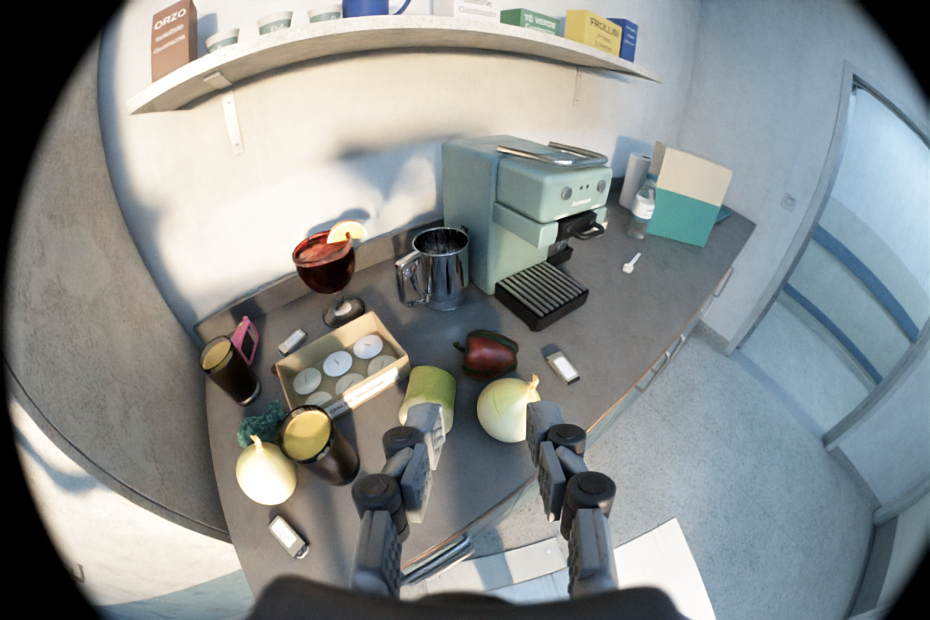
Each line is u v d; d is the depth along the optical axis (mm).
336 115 462
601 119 925
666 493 1114
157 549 148
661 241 872
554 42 394
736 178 1211
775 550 767
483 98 634
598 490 64
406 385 472
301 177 497
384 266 698
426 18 266
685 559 261
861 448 806
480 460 392
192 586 225
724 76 922
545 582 262
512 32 345
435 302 582
